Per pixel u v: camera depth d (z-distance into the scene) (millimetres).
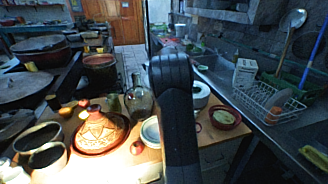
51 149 645
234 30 1677
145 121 796
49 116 904
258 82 1174
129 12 5023
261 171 1168
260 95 1107
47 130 788
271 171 1168
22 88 1137
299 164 639
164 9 3377
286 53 1181
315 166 623
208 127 828
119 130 704
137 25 5350
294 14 1058
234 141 825
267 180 1110
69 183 574
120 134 697
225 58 1811
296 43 1101
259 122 862
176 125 303
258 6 1045
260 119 854
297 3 1054
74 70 1771
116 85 2061
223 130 809
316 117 900
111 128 678
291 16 1073
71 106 938
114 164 641
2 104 1025
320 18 947
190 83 304
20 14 4644
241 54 1615
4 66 1686
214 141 746
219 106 913
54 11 4859
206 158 831
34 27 4393
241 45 1567
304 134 916
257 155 1401
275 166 1371
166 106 304
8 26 4217
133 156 674
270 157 1383
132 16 5136
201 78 1362
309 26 1009
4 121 849
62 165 607
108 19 4970
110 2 4737
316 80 1008
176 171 312
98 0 4612
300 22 1028
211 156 837
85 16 5177
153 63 299
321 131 937
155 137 717
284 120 877
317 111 949
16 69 1623
